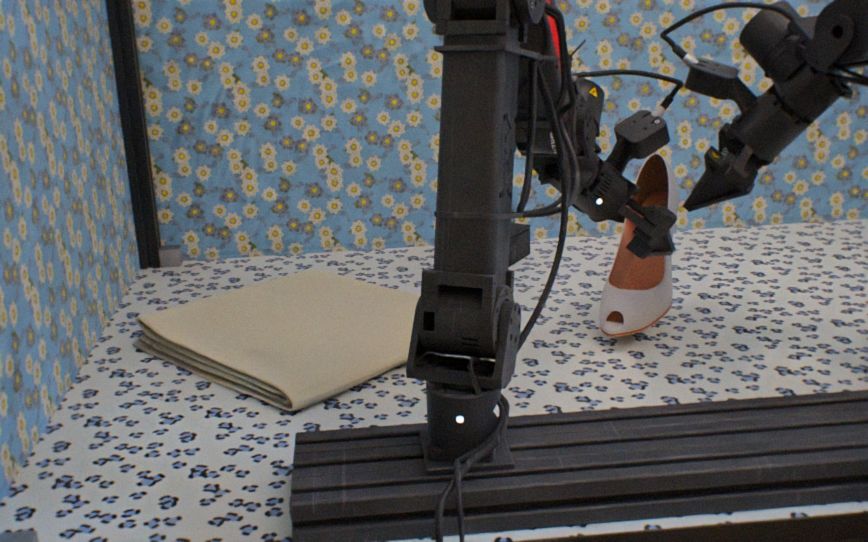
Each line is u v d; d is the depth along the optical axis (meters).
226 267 1.470
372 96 1.460
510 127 0.793
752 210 1.567
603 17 1.457
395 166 1.494
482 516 0.783
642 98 1.498
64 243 1.097
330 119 1.465
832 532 0.802
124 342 1.202
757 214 1.569
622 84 1.489
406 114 1.473
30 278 0.975
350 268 1.444
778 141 1.036
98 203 1.256
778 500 0.802
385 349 1.090
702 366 1.074
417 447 0.841
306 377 1.021
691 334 1.161
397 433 0.869
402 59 1.448
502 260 0.802
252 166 1.475
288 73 1.440
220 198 1.484
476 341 0.786
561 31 0.844
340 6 1.419
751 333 1.157
